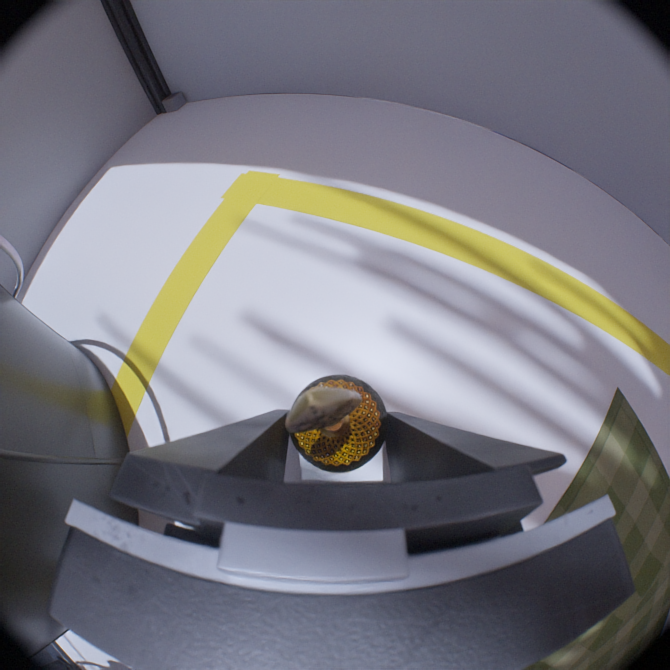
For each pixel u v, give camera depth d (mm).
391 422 121
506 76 155
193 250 192
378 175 202
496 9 89
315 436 108
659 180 121
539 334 151
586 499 110
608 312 150
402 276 170
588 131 150
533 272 165
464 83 188
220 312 172
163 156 253
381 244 179
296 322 165
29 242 215
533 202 187
